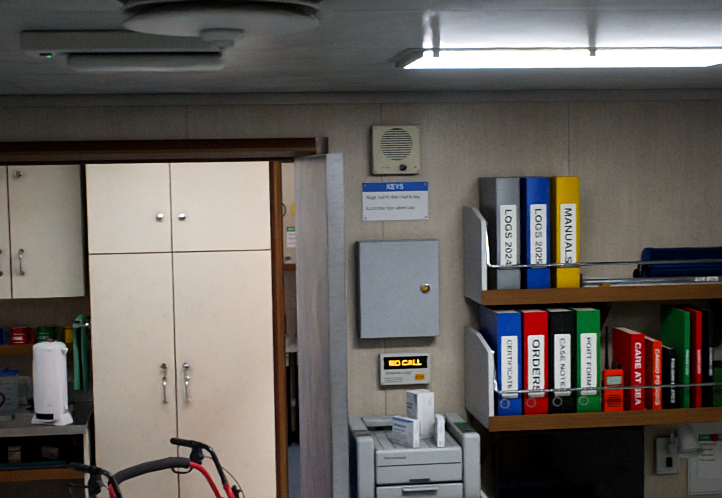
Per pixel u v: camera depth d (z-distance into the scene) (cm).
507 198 371.2
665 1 181.0
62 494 587.5
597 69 312.5
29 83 328.2
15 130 377.8
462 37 227.6
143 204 531.1
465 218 392.7
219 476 543.8
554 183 374.9
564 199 373.4
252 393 542.9
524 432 388.0
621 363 383.9
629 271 404.9
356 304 394.7
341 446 285.6
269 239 538.8
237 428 543.3
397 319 389.4
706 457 412.2
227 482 504.8
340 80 336.7
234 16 143.4
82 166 554.8
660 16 199.7
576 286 375.9
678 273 392.7
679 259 391.9
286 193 893.4
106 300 532.2
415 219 394.5
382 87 370.0
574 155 399.8
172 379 538.2
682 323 376.7
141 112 382.0
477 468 362.1
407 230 394.9
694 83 376.0
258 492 546.5
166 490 541.4
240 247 537.6
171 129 383.5
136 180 530.0
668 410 372.0
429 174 394.5
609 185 402.0
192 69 214.2
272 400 544.2
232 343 540.2
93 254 530.5
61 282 548.7
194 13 142.4
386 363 394.0
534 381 369.1
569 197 373.5
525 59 258.1
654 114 402.1
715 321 404.6
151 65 208.2
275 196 588.0
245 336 540.7
